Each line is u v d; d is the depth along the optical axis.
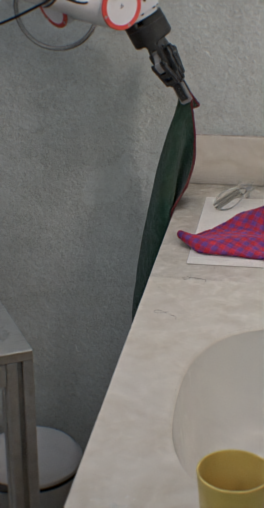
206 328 1.565
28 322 2.370
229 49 2.072
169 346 1.514
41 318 2.361
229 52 2.074
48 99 2.170
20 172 2.240
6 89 2.177
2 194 2.265
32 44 2.133
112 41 2.104
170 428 1.321
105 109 2.158
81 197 2.238
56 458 2.241
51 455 2.245
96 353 2.371
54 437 2.307
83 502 1.177
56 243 2.287
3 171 2.245
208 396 1.529
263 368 1.583
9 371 1.547
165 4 2.060
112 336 2.349
